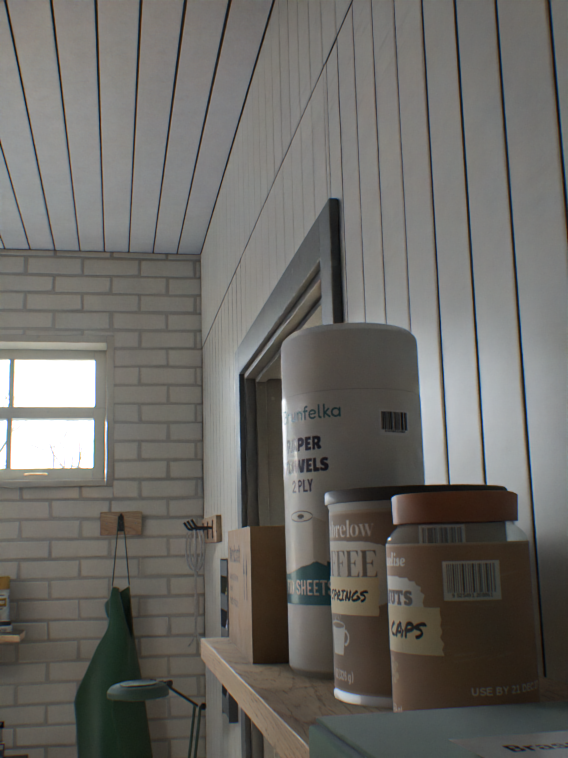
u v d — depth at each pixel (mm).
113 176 3022
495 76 861
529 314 785
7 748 3389
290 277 1775
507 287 831
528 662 485
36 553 3526
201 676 3549
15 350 3785
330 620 714
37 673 3451
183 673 3539
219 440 3122
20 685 3435
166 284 3803
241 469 2471
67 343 3703
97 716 3365
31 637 3468
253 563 830
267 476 2453
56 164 2916
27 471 3669
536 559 773
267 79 2163
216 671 900
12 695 3422
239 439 2489
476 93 906
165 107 2560
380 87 1234
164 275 3806
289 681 707
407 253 1115
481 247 891
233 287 2776
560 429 729
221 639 1045
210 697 3355
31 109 2551
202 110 2583
